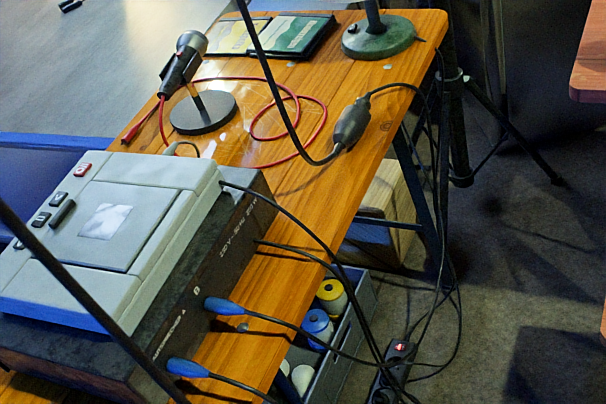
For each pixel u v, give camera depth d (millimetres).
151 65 1536
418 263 1824
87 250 811
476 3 1667
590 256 1705
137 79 1507
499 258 1769
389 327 1704
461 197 1954
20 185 2157
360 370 1638
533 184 1921
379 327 1711
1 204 259
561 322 1596
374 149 1057
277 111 1192
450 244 1842
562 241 1758
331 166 1053
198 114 1219
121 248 798
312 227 971
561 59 1799
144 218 826
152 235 806
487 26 1687
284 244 961
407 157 1368
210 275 854
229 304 833
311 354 1693
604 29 1127
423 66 1189
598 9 1170
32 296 782
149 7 1754
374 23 1231
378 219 1601
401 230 1784
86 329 786
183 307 812
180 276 825
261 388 812
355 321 1623
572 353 1534
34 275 807
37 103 1542
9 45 1802
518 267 1735
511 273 1727
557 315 1611
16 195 2123
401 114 1122
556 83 1859
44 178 2151
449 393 1540
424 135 2183
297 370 1604
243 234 912
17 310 818
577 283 1659
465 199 1945
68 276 297
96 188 893
